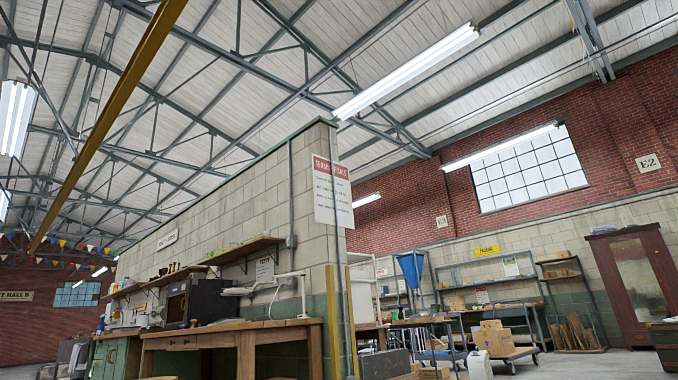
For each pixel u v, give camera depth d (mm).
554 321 6869
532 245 7452
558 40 6726
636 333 5567
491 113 8562
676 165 6147
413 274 8772
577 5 5396
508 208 8065
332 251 2450
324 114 9286
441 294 8707
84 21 7479
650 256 5644
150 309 4744
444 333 8434
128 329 3846
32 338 19685
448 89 8100
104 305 22558
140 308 4997
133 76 2327
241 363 1832
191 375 3209
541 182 7829
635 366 4340
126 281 5316
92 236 14307
